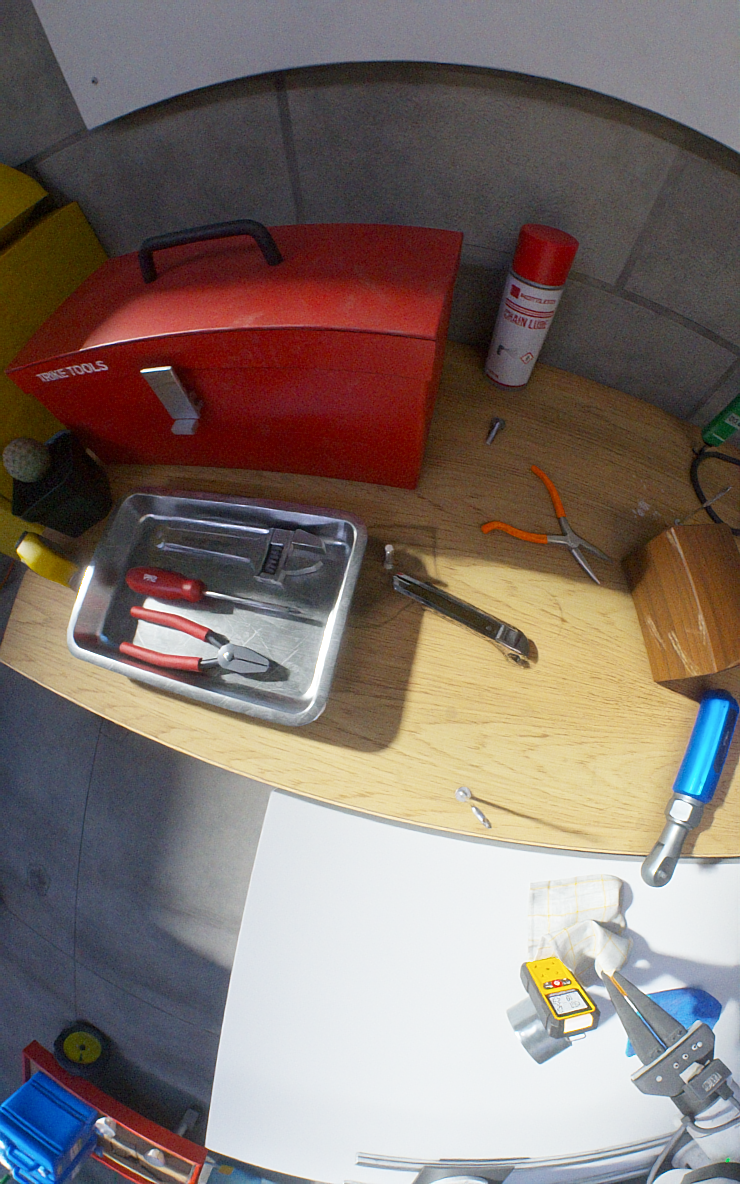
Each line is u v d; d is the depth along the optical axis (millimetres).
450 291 219
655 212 179
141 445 335
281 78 110
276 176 219
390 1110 304
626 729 318
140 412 279
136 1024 838
